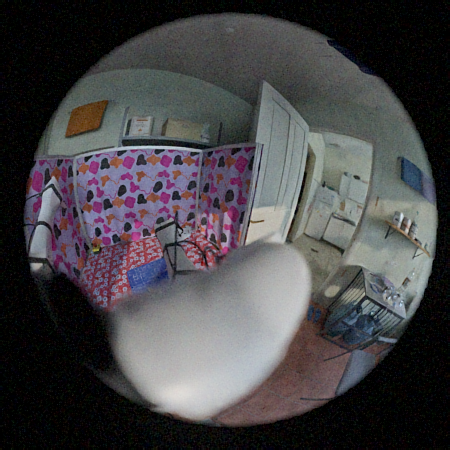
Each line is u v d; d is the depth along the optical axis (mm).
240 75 655
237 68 535
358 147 1403
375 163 446
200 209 1125
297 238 2906
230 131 1380
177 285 56
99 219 555
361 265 685
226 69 560
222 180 802
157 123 797
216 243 1002
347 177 2091
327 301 981
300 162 1024
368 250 630
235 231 766
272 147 714
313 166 2025
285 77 528
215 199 902
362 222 687
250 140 1593
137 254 693
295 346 606
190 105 893
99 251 528
